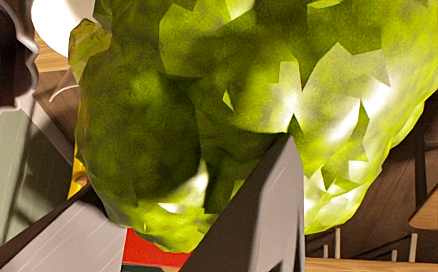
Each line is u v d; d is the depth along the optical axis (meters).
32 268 0.175
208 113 0.139
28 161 2.065
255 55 0.127
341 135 0.136
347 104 0.132
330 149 0.139
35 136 2.109
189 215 0.158
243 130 0.136
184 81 0.140
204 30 0.131
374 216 2.659
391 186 2.294
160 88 0.142
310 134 0.135
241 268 0.100
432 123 1.775
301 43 0.126
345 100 0.131
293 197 0.135
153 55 0.137
